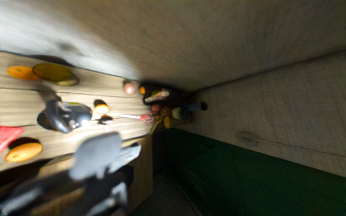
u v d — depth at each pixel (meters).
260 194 0.469
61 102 0.283
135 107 0.456
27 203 0.085
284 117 0.377
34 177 0.598
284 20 0.181
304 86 0.341
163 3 0.145
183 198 0.875
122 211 0.094
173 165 1.172
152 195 0.917
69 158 0.320
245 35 0.215
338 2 0.153
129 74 0.417
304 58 0.332
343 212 0.297
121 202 0.100
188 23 0.180
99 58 0.286
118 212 0.274
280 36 0.223
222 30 0.199
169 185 1.031
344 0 0.150
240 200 0.532
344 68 0.281
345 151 0.272
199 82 0.583
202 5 0.150
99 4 0.143
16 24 0.170
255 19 0.177
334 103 0.291
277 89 0.400
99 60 0.297
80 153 0.080
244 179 0.532
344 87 0.279
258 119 0.448
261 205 0.463
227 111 0.581
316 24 0.193
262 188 0.464
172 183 1.058
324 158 0.299
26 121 0.235
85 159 0.082
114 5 0.145
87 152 0.083
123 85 0.431
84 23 0.172
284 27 0.197
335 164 0.283
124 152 0.155
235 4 0.150
